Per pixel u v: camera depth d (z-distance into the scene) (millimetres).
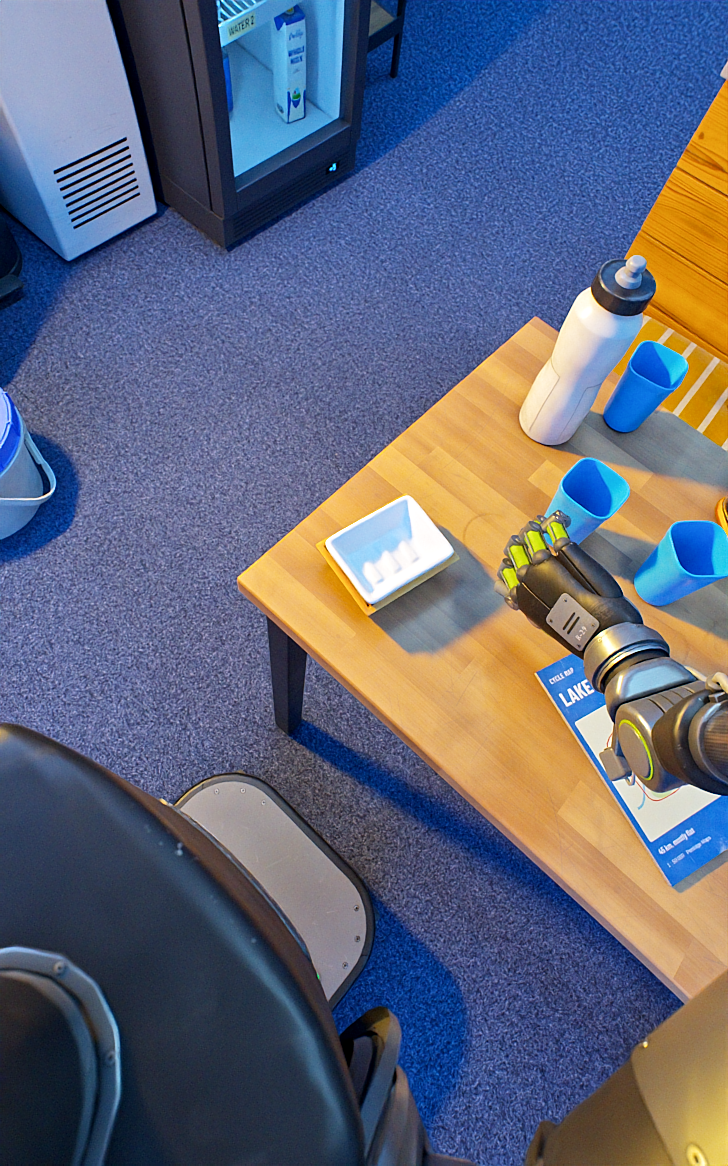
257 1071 173
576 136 2348
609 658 499
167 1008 176
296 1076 173
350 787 1339
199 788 1076
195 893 187
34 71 1490
